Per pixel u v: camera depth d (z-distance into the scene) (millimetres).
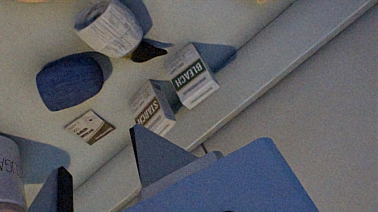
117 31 573
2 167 655
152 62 710
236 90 728
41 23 586
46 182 135
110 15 553
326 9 678
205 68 664
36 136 738
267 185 72
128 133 820
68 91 618
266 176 73
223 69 763
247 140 703
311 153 628
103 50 593
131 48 609
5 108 670
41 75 609
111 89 721
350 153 594
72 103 640
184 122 772
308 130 644
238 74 738
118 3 563
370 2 642
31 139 739
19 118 695
